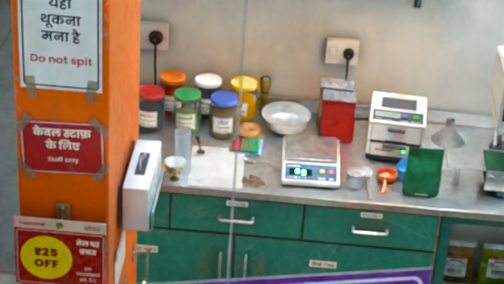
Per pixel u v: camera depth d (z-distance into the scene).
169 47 4.608
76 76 2.664
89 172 2.779
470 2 4.437
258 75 4.638
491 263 4.843
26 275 2.876
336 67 4.599
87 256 2.838
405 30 4.508
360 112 4.665
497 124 4.104
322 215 4.230
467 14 4.460
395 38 4.526
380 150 4.396
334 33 4.533
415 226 4.224
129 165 3.017
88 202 2.820
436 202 4.212
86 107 2.701
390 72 4.593
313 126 4.597
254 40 4.570
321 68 4.606
